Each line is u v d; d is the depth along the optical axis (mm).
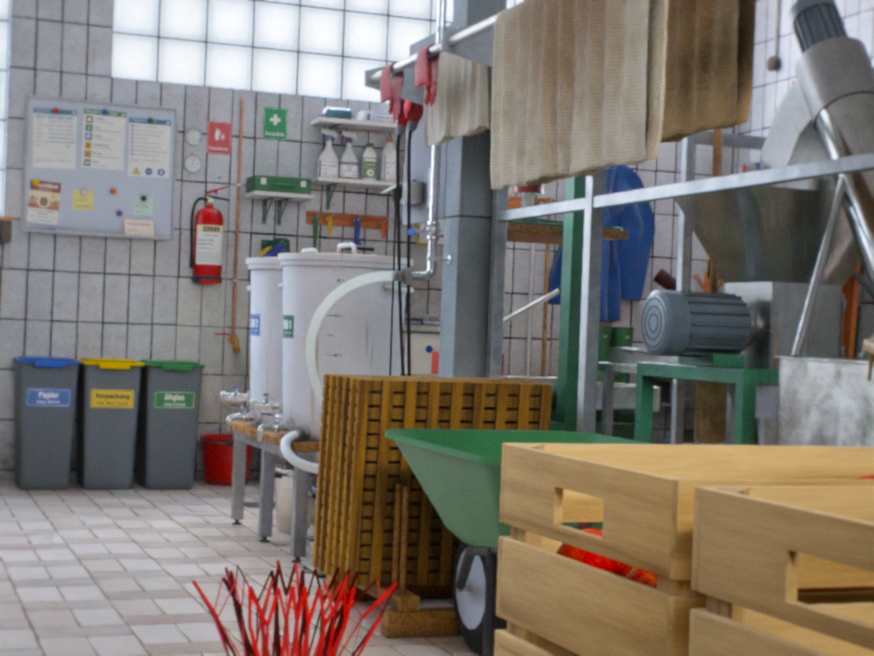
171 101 7756
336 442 4320
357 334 5329
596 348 4146
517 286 8435
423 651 3889
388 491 4186
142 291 7718
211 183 7833
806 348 4192
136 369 7235
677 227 8778
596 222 4141
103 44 7635
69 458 7156
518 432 3978
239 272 7890
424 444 3474
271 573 868
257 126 7913
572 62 3265
